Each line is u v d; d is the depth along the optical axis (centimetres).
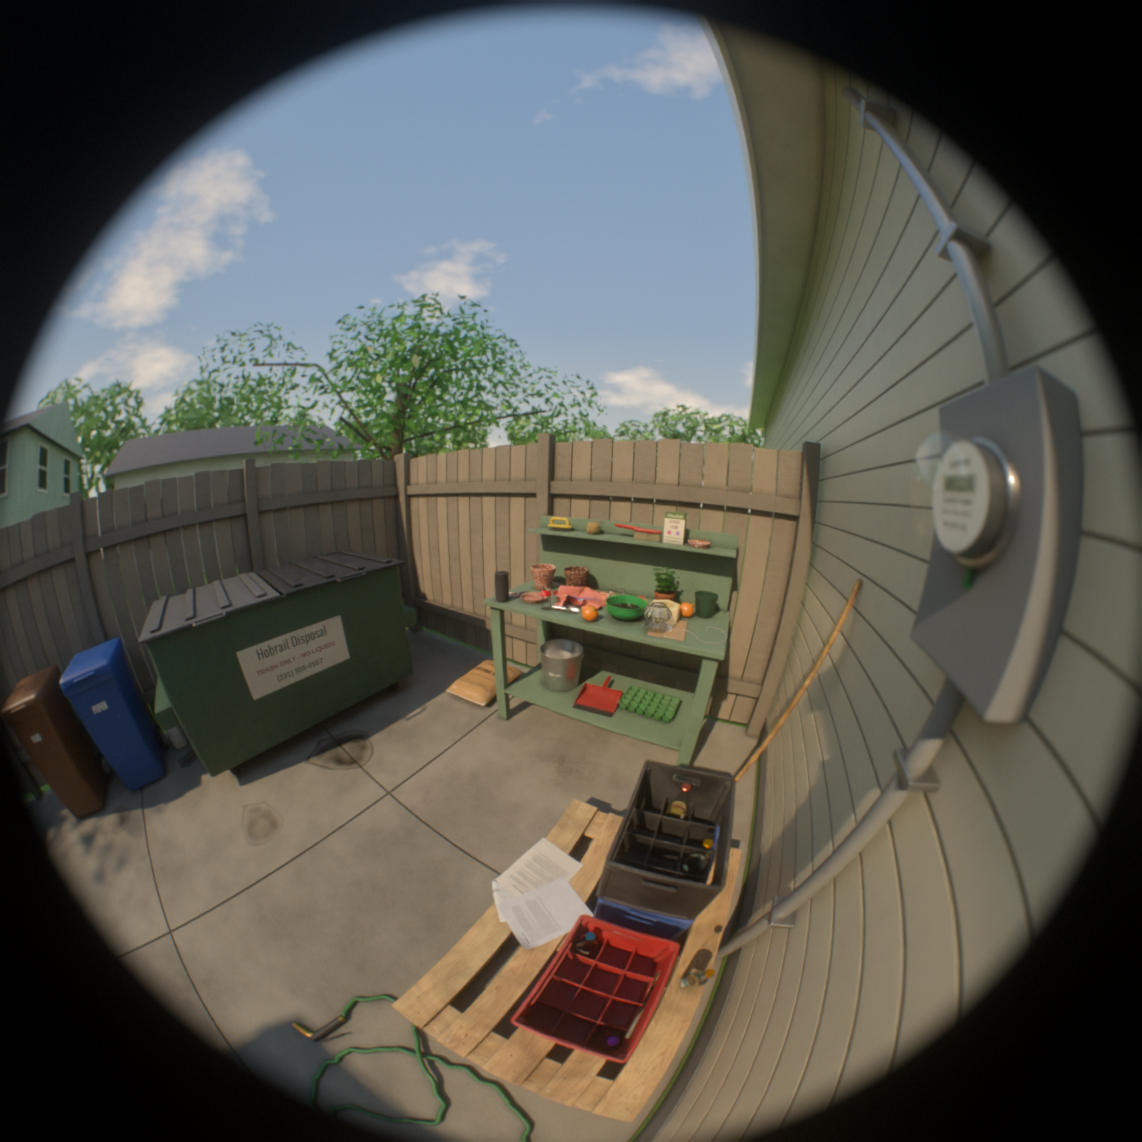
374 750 164.4
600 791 152.8
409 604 324.8
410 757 164.8
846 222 37.9
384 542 295.0
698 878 63.3
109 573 69.3
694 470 175.1
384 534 293.4
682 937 72.1
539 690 201.4
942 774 24.6
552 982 50.9
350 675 182.0
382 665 205.2
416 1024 27.5
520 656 272.9
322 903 66.5
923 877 16.0
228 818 81.4
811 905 41.2
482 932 67.9
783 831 85.4
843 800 55.5
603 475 201.9
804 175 34.9
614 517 205.5
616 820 121.1
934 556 32.9
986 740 17.4
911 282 25.7
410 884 89.9
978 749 18.4
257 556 179.4
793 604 159.1
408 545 305.3
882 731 50.2
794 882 56.6
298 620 147.4
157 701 73.2
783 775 113.6
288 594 137.3
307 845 90.8
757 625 177.8
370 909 72.7
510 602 182.1
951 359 24.4
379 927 66.2
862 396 75.9
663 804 92.8
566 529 202.7
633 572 197.3
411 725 192.4
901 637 52.4
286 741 150.6
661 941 52.1
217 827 72.5
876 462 71.6
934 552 33.0
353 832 107.3
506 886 88.0
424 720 199.2
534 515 233.1
